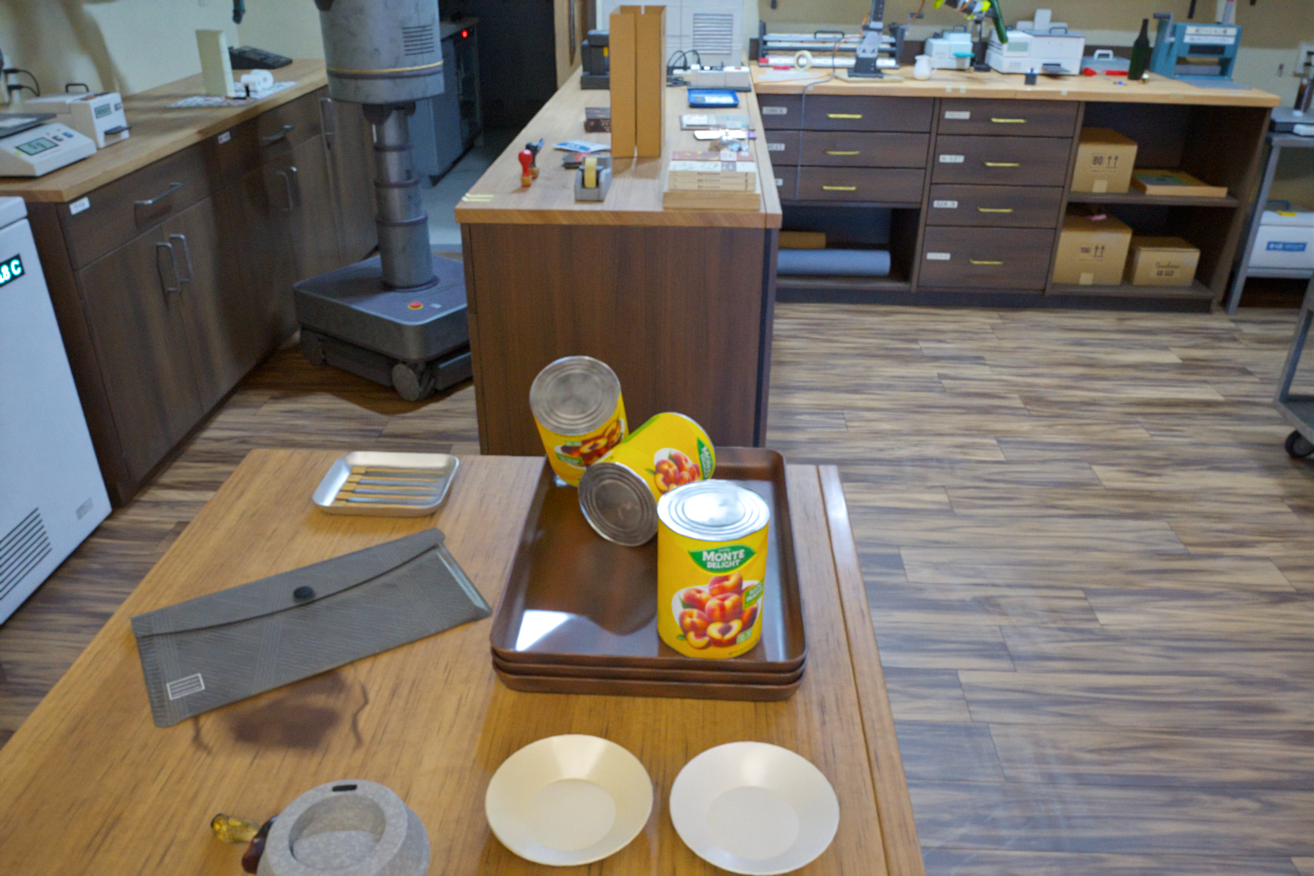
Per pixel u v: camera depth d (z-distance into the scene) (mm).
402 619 759
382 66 2845
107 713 674
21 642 2111
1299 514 2579
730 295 1888
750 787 615
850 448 2898
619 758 620
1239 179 3662
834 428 3010
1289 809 1715
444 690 699
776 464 917
